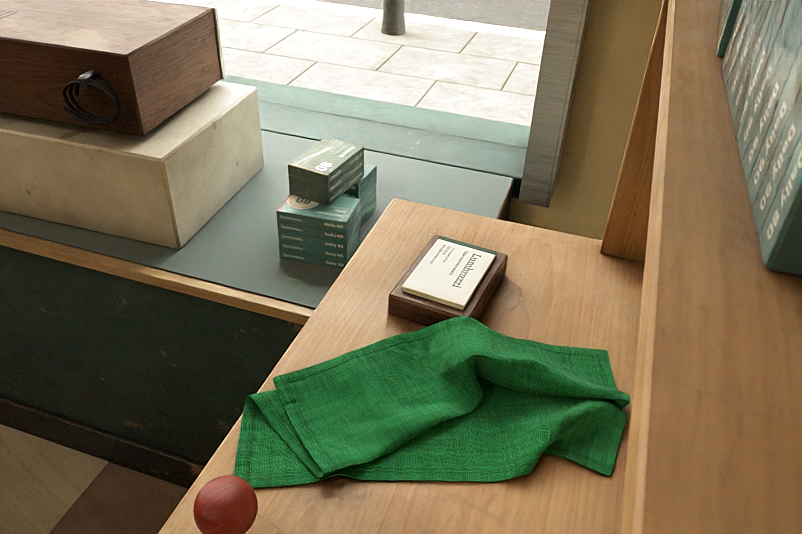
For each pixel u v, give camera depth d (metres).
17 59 0.986
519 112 2.903
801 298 0.188
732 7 0.334
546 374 0.492
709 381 0.161
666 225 0.216
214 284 1.008
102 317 1.140
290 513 0.421
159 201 1.020
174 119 1.083
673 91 0.308
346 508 0.425
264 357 1.057
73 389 1.303
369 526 0.416
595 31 1.105
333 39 3.593
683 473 0.139
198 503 0.348
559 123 1.109
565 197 1.288
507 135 1.445
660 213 0.222
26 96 1.021
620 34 1.095
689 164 0.250
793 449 0.145
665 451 0.144
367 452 0.452
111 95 0.942
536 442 0.453
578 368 0.529
